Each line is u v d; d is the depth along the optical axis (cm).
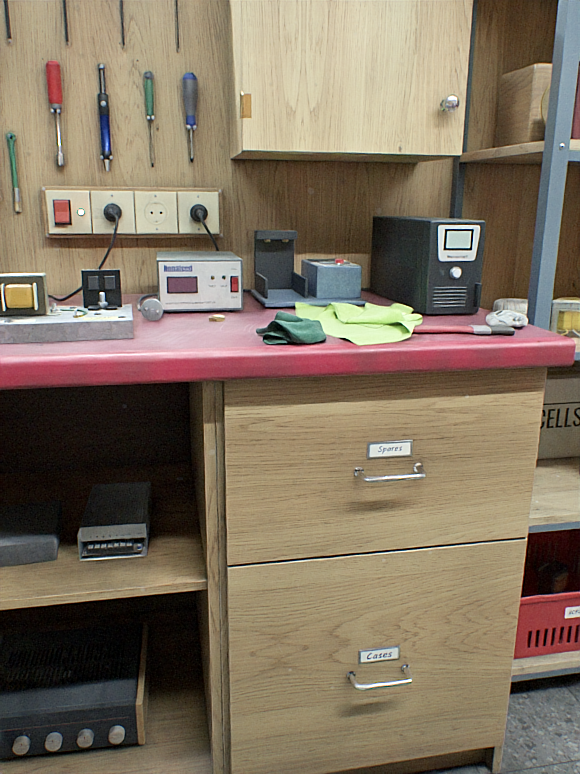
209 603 104.2
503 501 107.7
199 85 134.3
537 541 171.8
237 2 116.8
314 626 107.0
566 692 146.9
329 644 108.5
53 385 85.8
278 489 99.3
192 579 105.6
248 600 103.4
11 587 102.9
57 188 131.8
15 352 87.4
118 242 139.3
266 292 128.1
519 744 132.6
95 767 116.7
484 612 112.9
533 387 103.2
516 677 140.3
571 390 156.5
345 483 101.2
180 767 116.9
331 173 144.1
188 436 151.8
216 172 139.4
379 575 106.8
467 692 116.9
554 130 110.2
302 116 118.8
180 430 151.0
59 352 87.6
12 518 116.6
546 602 140.0
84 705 117.7
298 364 91.1
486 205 152.8
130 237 137.1
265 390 94.8
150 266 141.9
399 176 147.1
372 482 97.8
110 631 138.1
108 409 146.5
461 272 116.6
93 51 129.0
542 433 158.0
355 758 116.0
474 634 113.8
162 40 130.9
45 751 117.8
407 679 109.3
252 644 105.7
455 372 99.9
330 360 91.8
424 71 120.8
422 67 120.6
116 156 134.8
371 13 116.5
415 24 118.4
